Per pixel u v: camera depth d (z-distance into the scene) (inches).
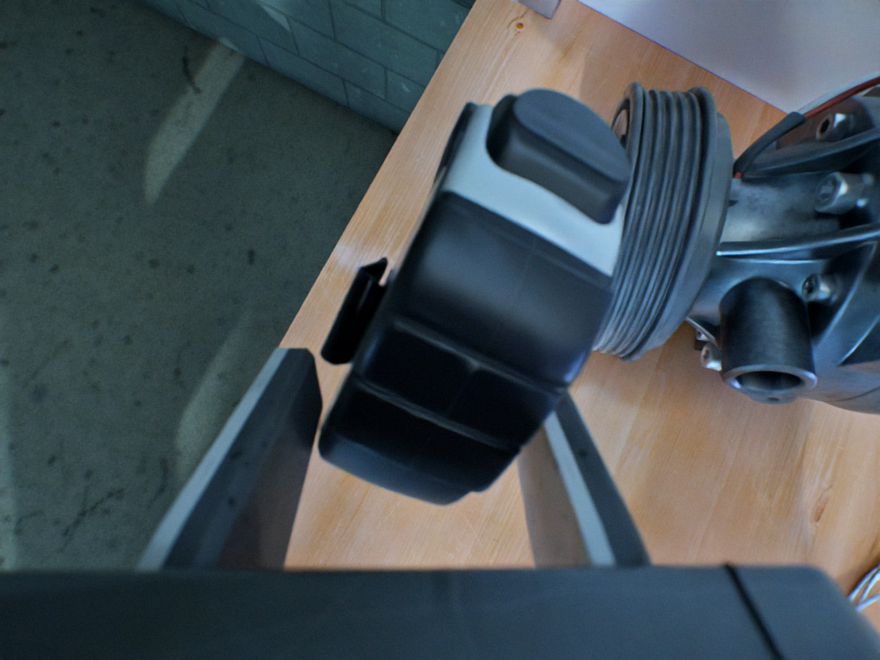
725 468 16.18
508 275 2.68
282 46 42.75
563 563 2.60
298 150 46.70
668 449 16.07
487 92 17.28
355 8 33.62
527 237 2.78
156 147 45.30
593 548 2.22
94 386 41.73
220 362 43.11
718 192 9.23
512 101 2.95
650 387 16.32
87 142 44.70
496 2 17.85
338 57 40.29
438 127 16.88
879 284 8.34
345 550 14.57
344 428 3.08
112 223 43.87
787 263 9.74
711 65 18.07
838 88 9.62
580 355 2.82
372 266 4.08
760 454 16.38
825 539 16.19
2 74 44.78
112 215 43.98
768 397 10.32
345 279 15.77
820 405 16.87
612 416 16.04
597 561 2.16
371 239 16.05
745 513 16.03
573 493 2.52
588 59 17.90
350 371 2.99
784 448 16.50
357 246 15.97
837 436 16.77
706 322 11.89
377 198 16.28
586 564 2.22
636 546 2.23
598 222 3.03
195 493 2.47
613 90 17.83
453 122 16.97
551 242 2.83
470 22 17.61
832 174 8.85
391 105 43.58
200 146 45.75
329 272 15.74
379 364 2.81
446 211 2.66
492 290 2.66
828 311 9.00
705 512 15.90
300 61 43.73
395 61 37.19
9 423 40.62
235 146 46.11
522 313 2.70
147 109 45.73
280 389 3.41
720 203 9.21
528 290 2.71
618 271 9.68
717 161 9.37
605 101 17.72
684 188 9.14
